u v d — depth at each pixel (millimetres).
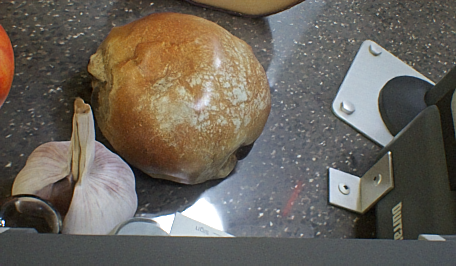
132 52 375
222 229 390
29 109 384
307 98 479
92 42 430
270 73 478
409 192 397
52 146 336
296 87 480
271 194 418
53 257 62
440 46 579
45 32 419
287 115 462
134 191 344
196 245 65
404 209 396
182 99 359
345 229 426
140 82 368
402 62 541
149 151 367
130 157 375
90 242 66
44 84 398
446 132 393
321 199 432
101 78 381
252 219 402
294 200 423
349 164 459
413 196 392
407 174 405
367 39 544
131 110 364
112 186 332
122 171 340
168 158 368
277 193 421
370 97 502
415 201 388
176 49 372
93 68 383
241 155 407
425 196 381
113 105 370
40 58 407
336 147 463
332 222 425
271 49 492
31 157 339
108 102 373
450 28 600
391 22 570
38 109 386
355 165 461
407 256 63
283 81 479
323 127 469
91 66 383
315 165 446
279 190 423
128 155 374
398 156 421
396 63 537
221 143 373
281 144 445
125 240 67
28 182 325
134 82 367
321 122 471
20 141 371
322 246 66
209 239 67
